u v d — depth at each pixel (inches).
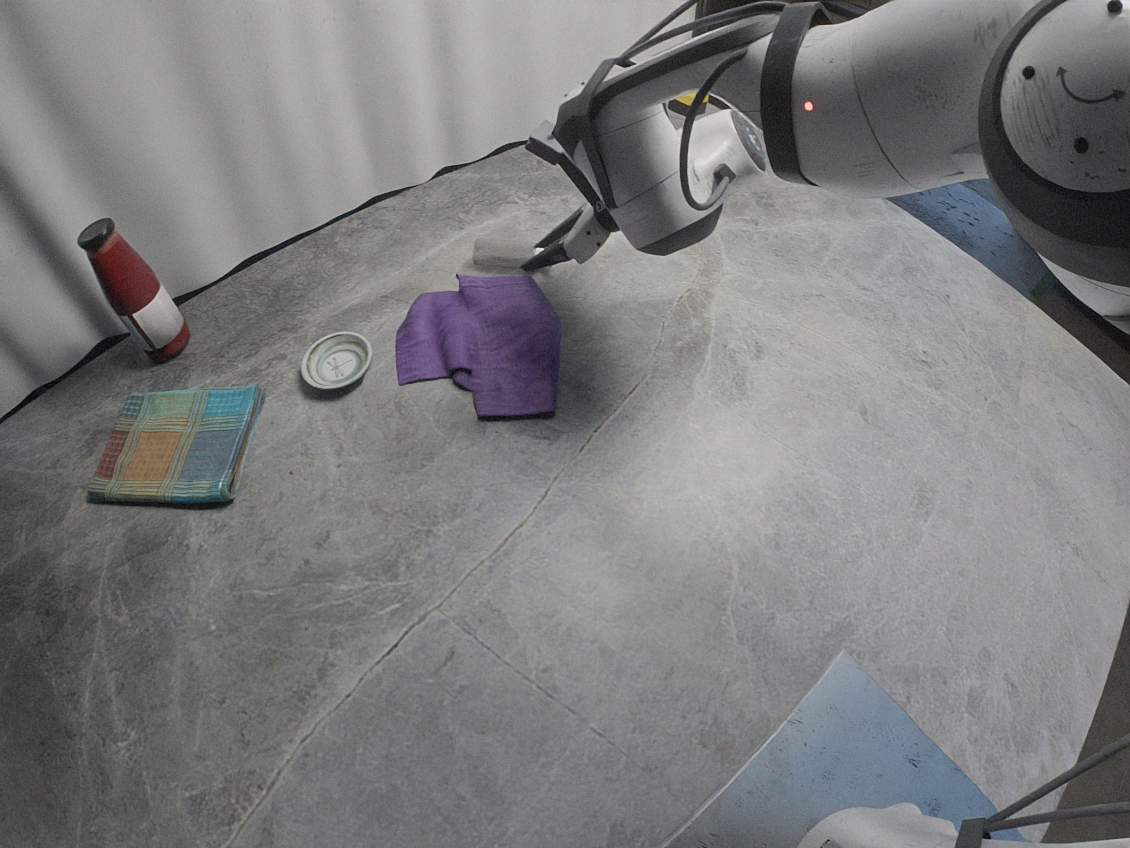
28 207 19.85
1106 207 3.81
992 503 21.71
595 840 14.98
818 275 30.96
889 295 30.21
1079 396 25.77
